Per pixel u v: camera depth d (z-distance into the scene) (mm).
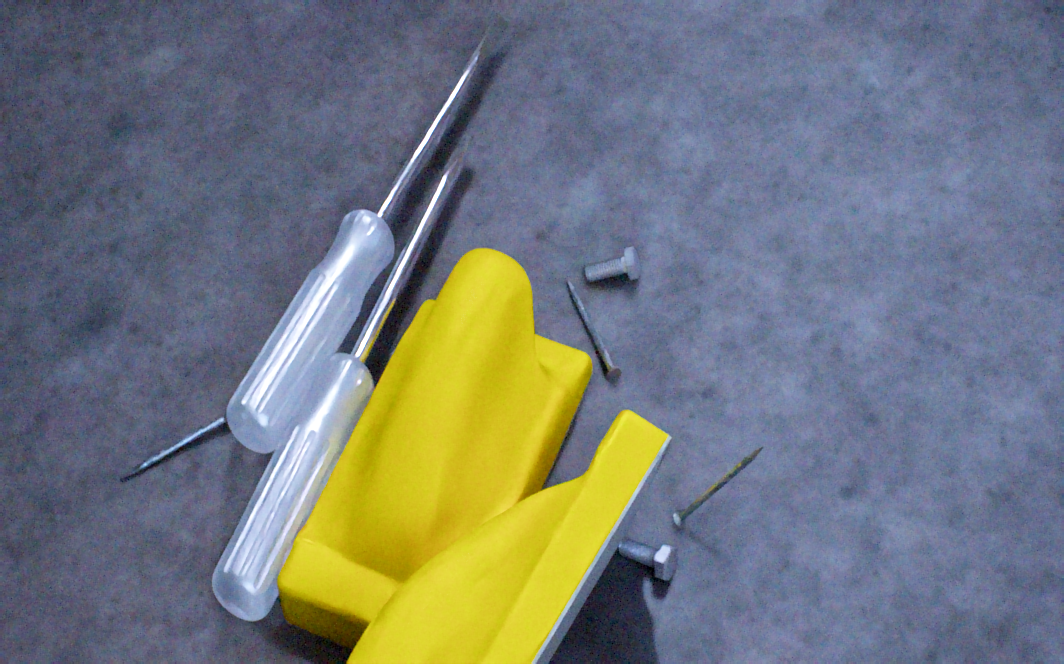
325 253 826
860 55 845
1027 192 799
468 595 667
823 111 832
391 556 723
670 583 730
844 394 762
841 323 778
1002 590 713
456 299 739
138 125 873
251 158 856
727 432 759
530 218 822
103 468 785
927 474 740
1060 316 768
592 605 729
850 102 833
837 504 738
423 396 727
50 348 818
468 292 740
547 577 656
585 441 765
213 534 764
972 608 711
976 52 838
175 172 857
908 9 855
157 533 767
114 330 818
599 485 670
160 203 850
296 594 726
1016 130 815
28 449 794
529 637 647
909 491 738
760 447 713
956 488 736
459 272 748
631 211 818
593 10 876
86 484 782
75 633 749
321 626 730
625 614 726
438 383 727
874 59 843
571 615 694
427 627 663
